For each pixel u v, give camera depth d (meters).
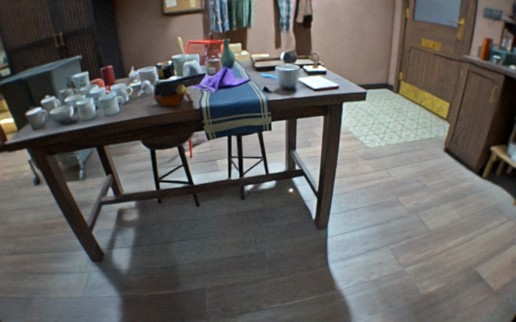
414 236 1.226
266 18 2.685
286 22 2.721
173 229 1.393
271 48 2.863
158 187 1.533
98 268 1.149
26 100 1.498
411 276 1.028
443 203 1.406
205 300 1.023
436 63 2.411
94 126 0.807
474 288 0.901
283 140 2.211
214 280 1.110
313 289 1.042
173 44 2.638
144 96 1.032
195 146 2.204
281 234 1.334
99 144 0.909
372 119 2.508
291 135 1.679
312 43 2.912
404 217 1.353
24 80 1.457
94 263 1.174
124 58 2.593
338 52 3.018
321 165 1.179
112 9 2.280
